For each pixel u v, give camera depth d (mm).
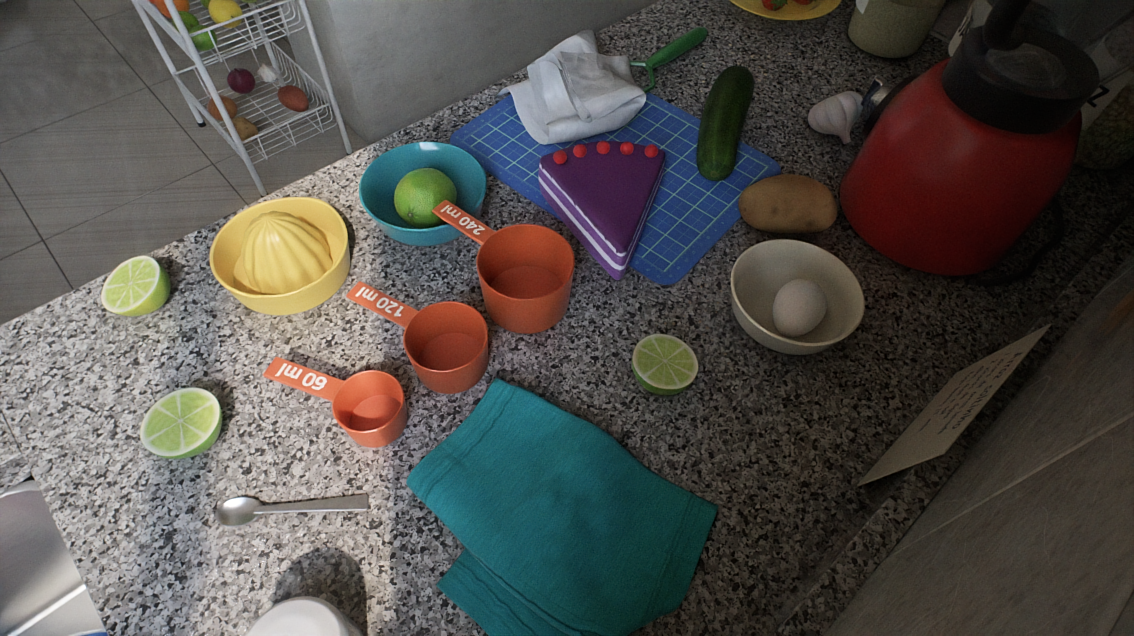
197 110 1947
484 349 509
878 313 596
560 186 605
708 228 643
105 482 480
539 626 433
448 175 649
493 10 1966
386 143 698
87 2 2323
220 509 467
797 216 607
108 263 1680
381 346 555
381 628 432
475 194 633
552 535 446
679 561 457
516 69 2193
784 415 533
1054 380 398
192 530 463
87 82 2078
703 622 442
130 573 446
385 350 553
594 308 587
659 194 667
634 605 429
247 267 558
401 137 705
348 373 539
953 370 565
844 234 650
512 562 437
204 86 2093
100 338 548
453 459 486
